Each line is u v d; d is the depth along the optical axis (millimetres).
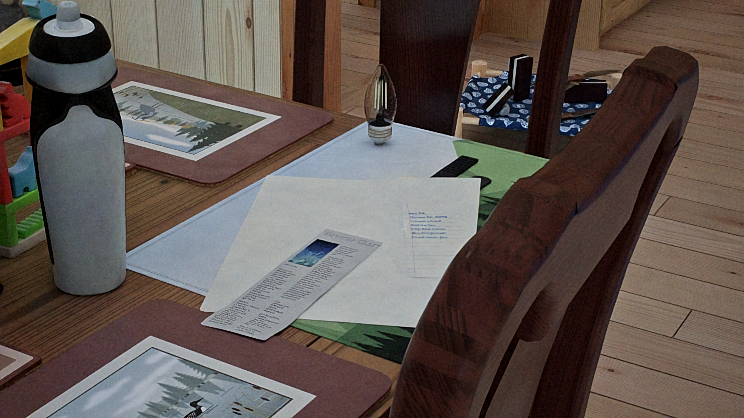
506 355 642
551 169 611
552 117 1588
